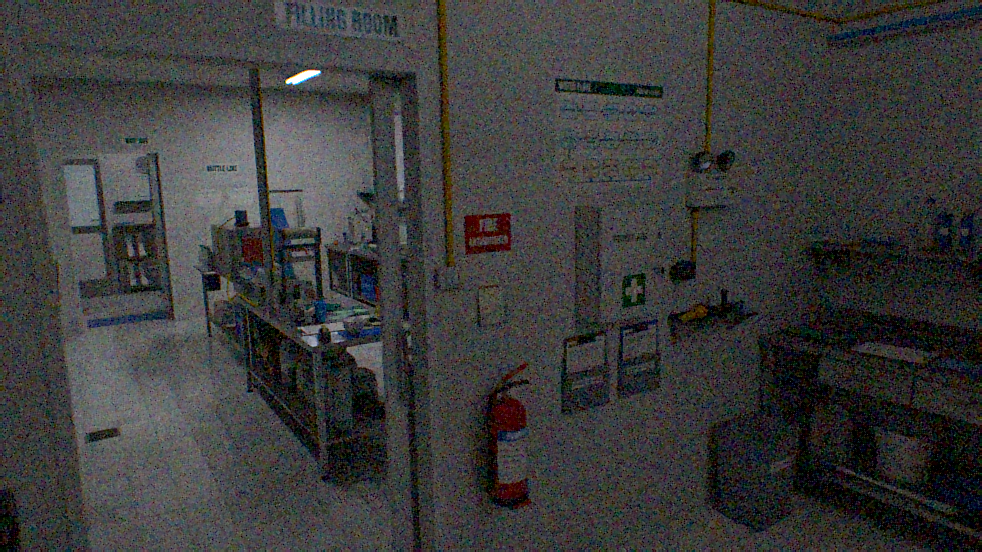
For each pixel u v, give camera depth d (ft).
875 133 10.869
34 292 5.182
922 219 10.089
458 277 7.264
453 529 7.813
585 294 8.303
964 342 9.517
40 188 5.110
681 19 8.982
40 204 5.122
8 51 4.898
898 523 9.985
